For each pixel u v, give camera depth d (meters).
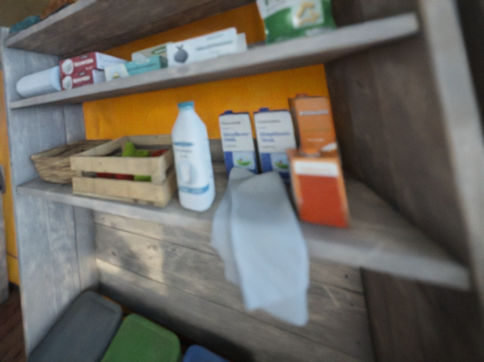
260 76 0.589
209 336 0.605
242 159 0.443
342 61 0.382
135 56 0.604
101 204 0.429
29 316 0.589
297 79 0.542
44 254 0.652
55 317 0.656
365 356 0.435
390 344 0.360
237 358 0.566
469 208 0.188
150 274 0.708
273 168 0.407
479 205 0.185
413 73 0.223
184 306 0.644
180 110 0.383
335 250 0.239
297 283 0.231
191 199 0.349
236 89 0.617
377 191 0.328
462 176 0.190
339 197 0.263
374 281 0.384
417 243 0.227
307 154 0.291
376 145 0.312
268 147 0.411
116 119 0.859
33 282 0.611
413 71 0.222
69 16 0.482
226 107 0.633
